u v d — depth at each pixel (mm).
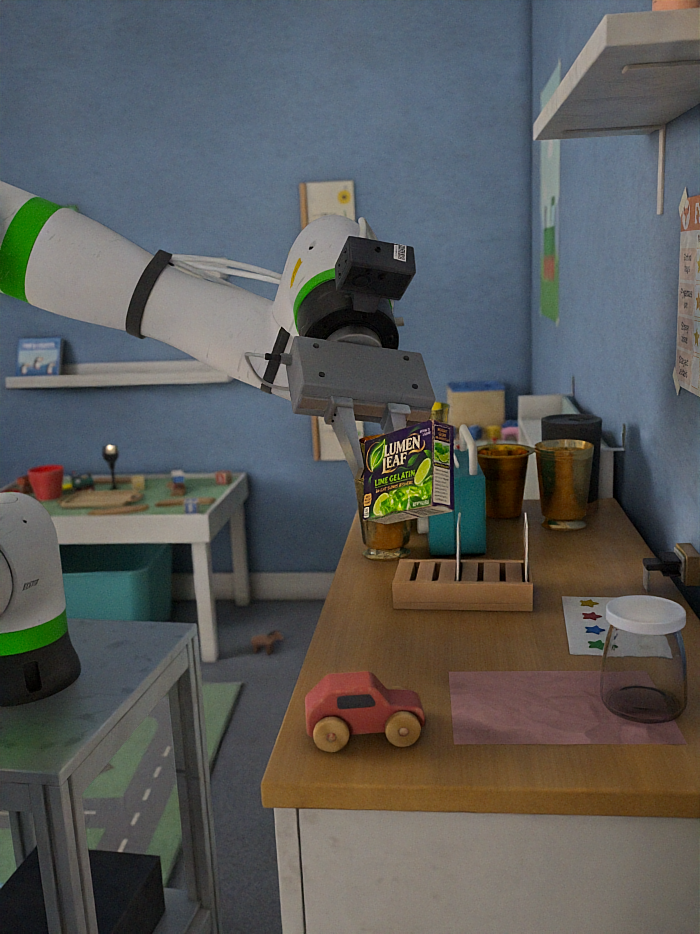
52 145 2897
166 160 2870
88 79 2839
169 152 2864
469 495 1116
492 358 2903
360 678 712
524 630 906
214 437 3059
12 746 1037
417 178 2803
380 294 864
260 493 3087
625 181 1333
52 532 1168
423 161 2790
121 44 2805
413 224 2835
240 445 3056
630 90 841
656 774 648
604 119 1021
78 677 1207
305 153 2821
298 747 705
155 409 3059
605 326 1524
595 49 692
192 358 3006
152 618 2792
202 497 2754
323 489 3060
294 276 952
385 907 685
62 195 2929
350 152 2806
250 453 3059
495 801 642
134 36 2796
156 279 1041
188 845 1421
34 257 1020
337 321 881
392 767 672
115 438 3097
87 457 3123
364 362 859
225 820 1907
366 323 888
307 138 2810
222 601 3156
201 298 1043
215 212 2891
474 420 2745
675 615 713
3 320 3044
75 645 1311
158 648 1288
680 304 1025
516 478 1274
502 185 2782
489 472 1276
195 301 1041
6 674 1134
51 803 987
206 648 2666
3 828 1903
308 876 686
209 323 1038
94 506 2730
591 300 1667
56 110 2871
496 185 2783
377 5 2704
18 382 2983
